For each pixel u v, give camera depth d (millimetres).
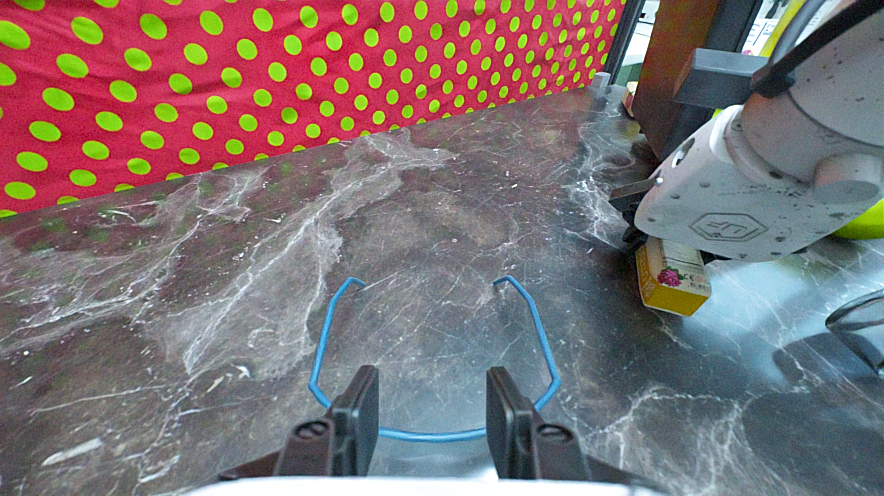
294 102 478
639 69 1015
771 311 293
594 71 792
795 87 148
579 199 426
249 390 234
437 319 282
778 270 332
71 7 321
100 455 203
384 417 222
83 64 347
